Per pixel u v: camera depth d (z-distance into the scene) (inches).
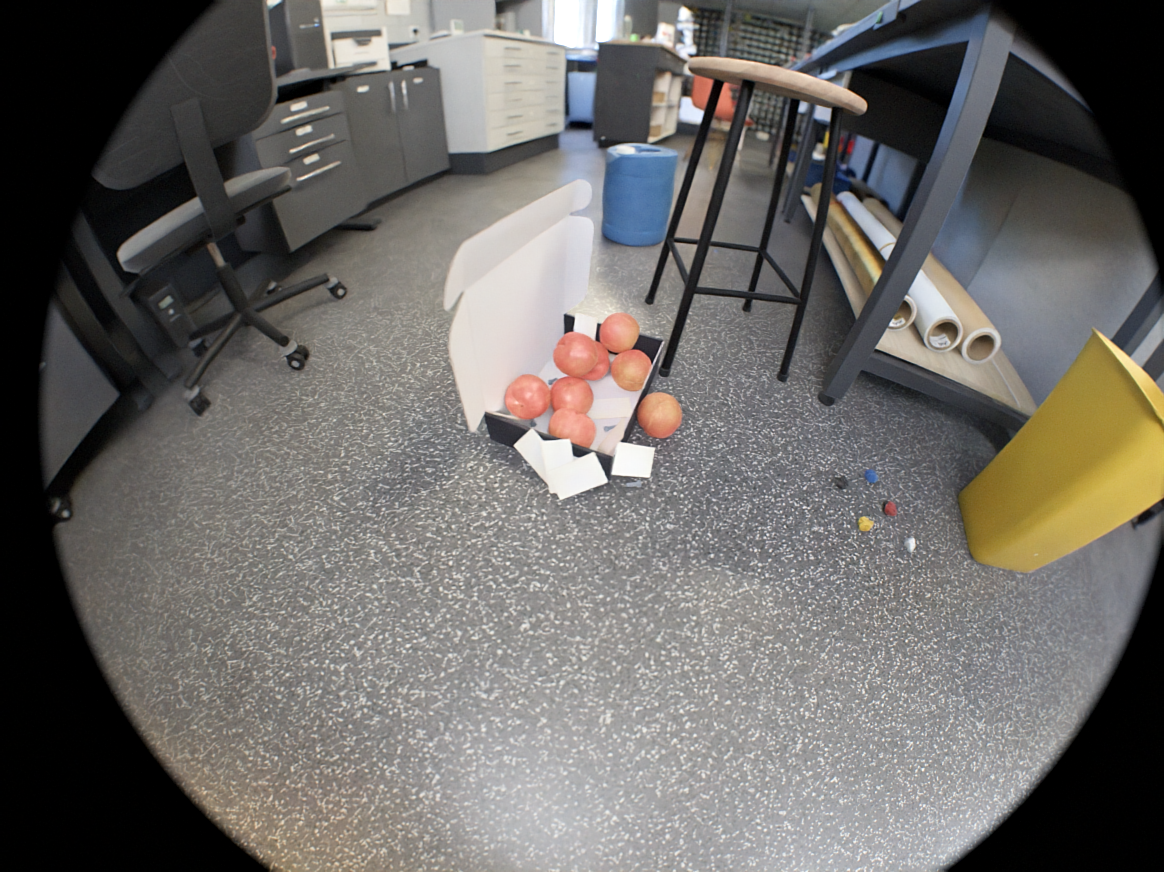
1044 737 9.23
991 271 35.96
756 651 17.44
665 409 25.36
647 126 97.32
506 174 78.25
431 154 68.62
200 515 18.62
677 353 34.07
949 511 23.43
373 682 14.67
